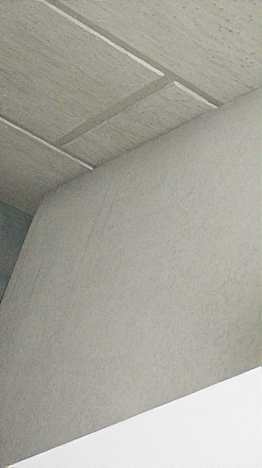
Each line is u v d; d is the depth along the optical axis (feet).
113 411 2.117
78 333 2.496
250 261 1.894
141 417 0.238
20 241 3.651
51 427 2.372
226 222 2.058
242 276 1.895
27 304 2.960
